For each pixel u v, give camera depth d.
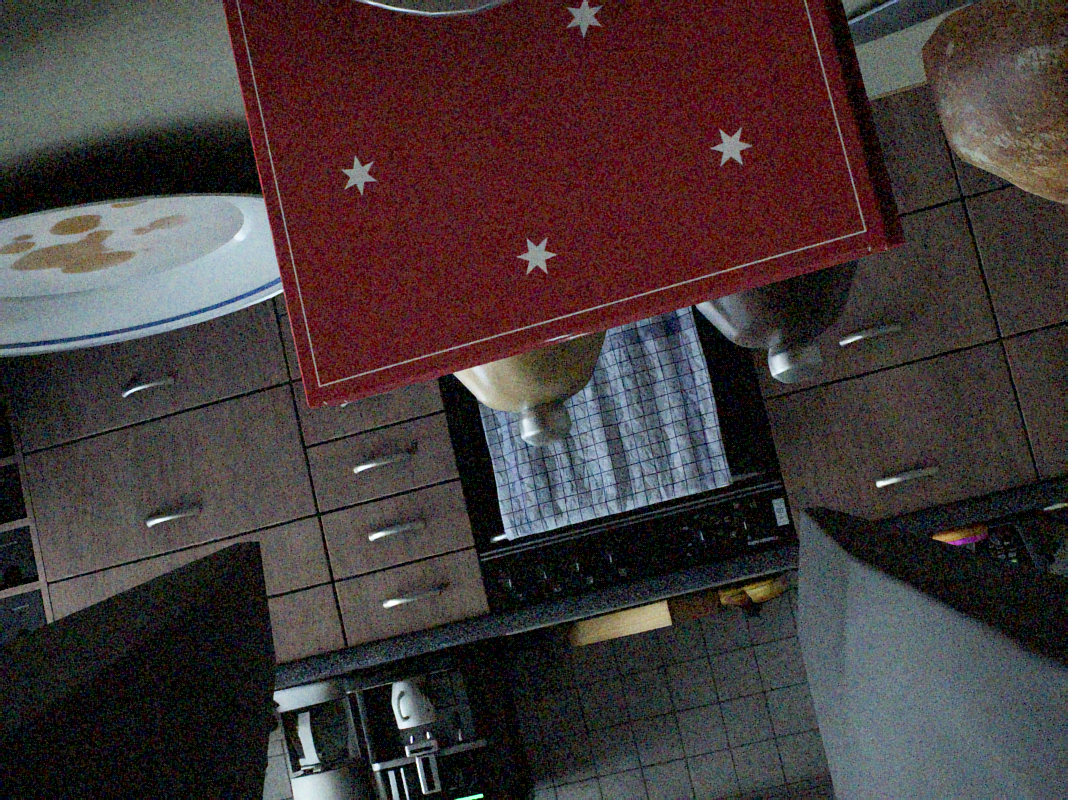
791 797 3.523
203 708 0.092
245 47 0.477
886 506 3.063
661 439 3.108
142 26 0.601
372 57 0.466
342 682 3.595
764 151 0.434
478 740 3.339
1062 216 3.044
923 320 3.079
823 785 3.598
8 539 3.432
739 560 3.092
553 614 3.154
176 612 0.090
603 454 3.117
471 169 0.456
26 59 0.606
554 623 3.199
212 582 0.098
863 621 0.094
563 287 0.446
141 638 0.084
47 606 3.393
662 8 0.444
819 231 0.429
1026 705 0.073
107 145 0.712
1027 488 3.000
